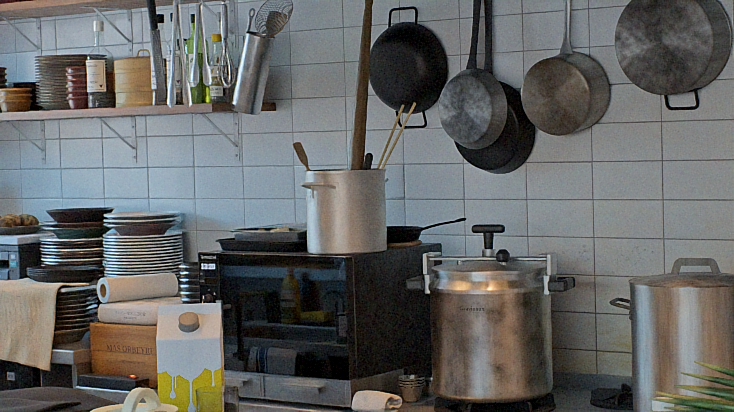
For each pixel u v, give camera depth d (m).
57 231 4.968
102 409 2.026
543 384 3.850
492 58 4.313
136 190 5.125
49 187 5.363
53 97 4.980
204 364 2.198
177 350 2.195
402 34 4.379
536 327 3.826
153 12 4.191
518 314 3.796
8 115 5.034
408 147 4.492
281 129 4.759
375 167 4.563
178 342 2.195
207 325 2.217
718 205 3.954
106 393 4.409
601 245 4.152
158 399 2.028
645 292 3.534
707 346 3.467
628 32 3.935
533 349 3.821
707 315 3.463
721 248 3.956
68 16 5.262
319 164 4.682
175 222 4.865
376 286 4.029
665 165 4.032
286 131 4.748
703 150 3.969
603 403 3.912
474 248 4.382
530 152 4.243
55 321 4.591
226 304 4.140
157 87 4.185
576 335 4.211
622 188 4.106
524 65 4.256
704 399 2.052
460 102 4.246
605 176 4.133
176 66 4.637
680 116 4.000
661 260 4.054
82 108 4.884
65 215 4.959
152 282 4.573
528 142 4.221
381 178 4.031
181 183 5.008
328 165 4.664
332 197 3.976
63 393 2.242
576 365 4.216
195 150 4.966
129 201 5.146
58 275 4.611
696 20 3.826
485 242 3.917
